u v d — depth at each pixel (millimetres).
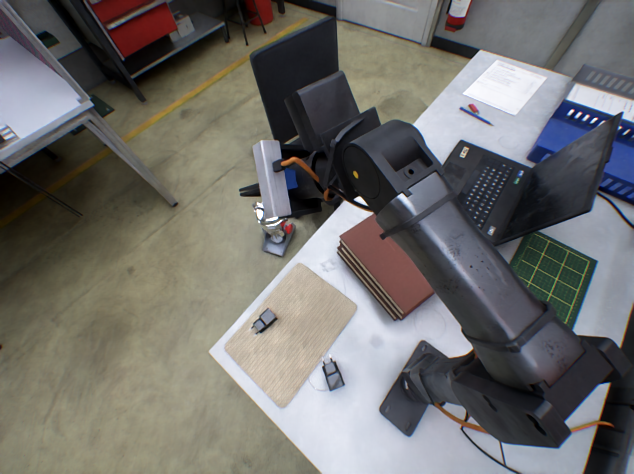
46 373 1344
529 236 733
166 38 2548
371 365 611
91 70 2476
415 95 2184
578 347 187
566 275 675
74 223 1788
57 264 1645
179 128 2182
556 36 1927
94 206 1847
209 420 1204
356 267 688
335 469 527
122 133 2201
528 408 179
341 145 265
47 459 1170
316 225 1656
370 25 2713
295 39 1045
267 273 1526
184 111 2284
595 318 625
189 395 1257
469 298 200
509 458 516
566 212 539
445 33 2361
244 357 634
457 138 928
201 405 1234
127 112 2333
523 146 892
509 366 192
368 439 546
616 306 635
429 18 2329
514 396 196
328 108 267
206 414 1216
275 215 311
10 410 1273
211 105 2299
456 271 202
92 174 1998
